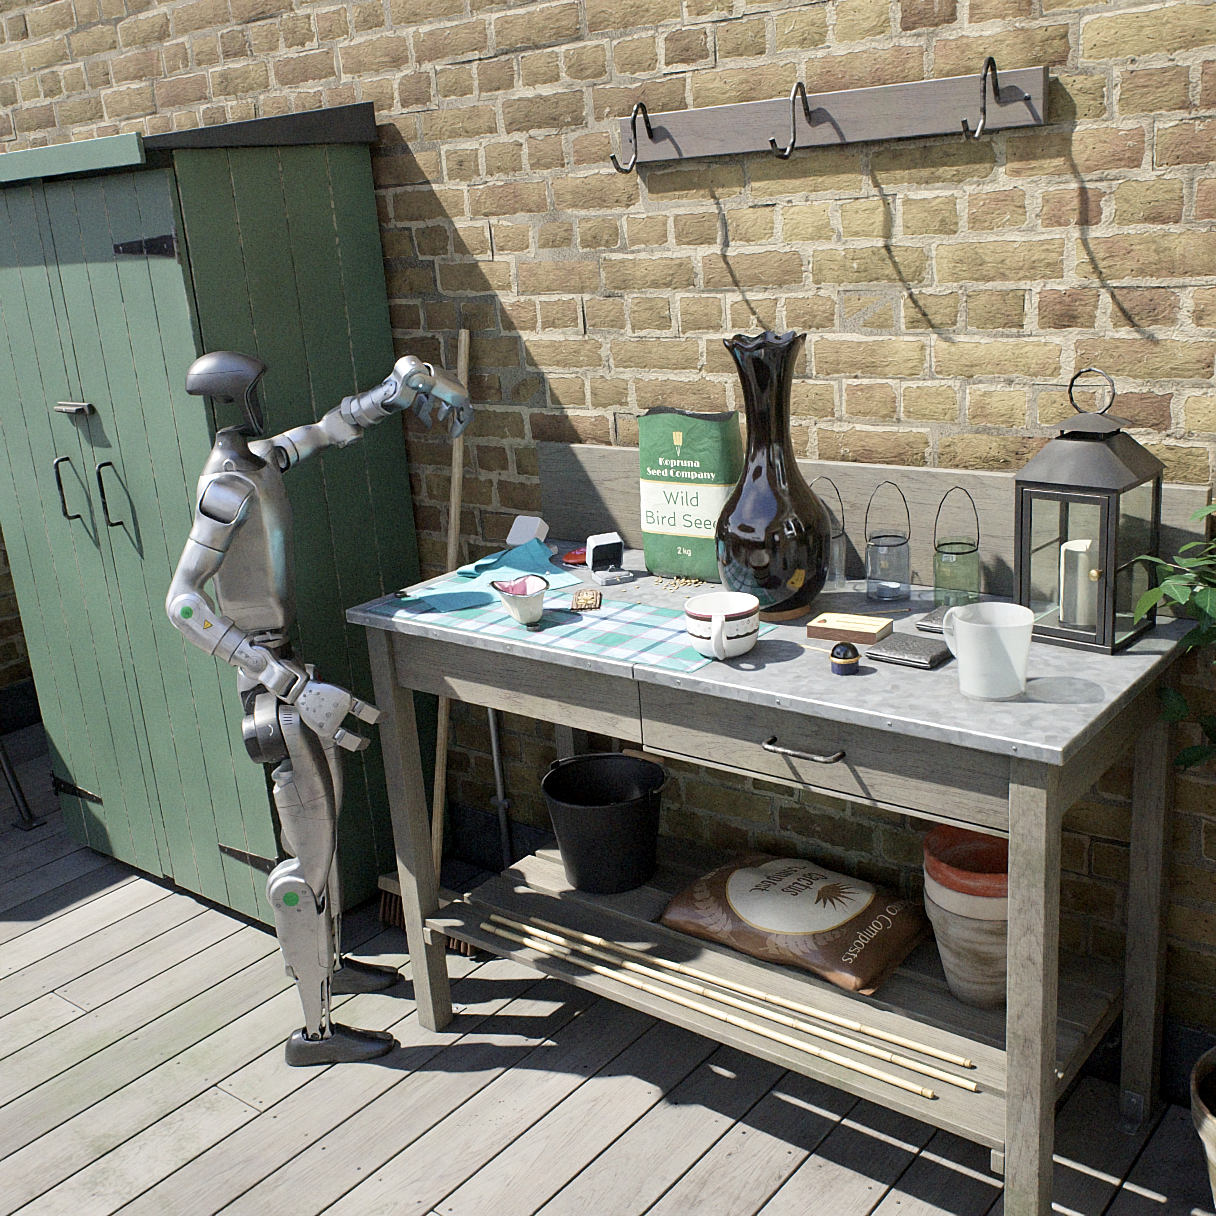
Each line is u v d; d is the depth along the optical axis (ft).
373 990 9.187
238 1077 8.380
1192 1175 6.960
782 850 8.839
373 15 9.070
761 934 7.592
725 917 7.796
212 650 7.371
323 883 8.127
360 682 9.905
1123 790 7.228
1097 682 5.943
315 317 9.171
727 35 7.468
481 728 10.393
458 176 8.985
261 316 8.834
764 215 7.632
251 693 8.009
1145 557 6.036
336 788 8.747
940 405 7.274
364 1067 8.379
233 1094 8.227
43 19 11.412
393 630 7.712
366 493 9.719
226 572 7.673
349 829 10.006
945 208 6.953
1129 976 7.185
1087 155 6.449
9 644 14.465
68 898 10.815
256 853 9.694
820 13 7.096
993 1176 7.063
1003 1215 6.796
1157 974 7.101
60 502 10.070
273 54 9.783
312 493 9.342
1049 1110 6.006
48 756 13.804
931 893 7.007
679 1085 7.975
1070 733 5.441
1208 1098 6.399
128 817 10.767
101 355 9.178
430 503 10.049
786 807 8.705
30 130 11.999
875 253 7.265
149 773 10.354
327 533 9.489
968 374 7.131
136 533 9.522
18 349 9.842
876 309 7.367
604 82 8.065
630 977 7.553
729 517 6.996
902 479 7.403
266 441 8.280
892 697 5.959
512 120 8.570
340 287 9.302
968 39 6.647
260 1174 7.513
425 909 8.442
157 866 10.686
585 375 8.778
